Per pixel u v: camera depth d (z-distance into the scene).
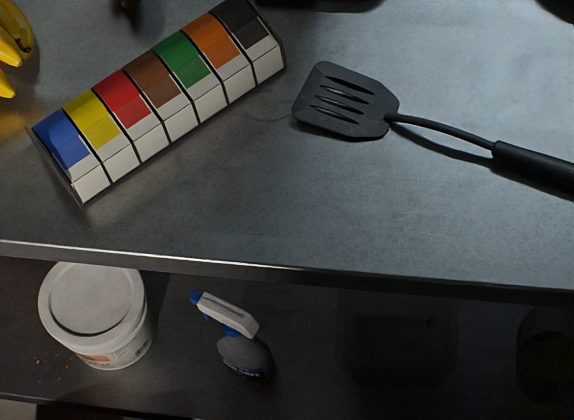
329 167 1.139
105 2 1.275
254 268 1.102
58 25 1.266
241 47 1.166
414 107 1.164
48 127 1.114
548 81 1.163
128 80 1.131
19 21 1.237
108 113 1.122
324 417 1.697
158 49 1.148
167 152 1.168
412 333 1.747
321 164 1.142
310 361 1.743
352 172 1.134
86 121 1.117
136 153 1.140
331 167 1.139
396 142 1.146
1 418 1.980
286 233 1.109
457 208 1.102
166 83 1.136
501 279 1.062
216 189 1.141
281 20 1.235
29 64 1.243
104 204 1.146
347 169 1.136
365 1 1.237
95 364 1.745
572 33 1.189
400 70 1.188
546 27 1.196
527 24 1.200
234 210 1.127
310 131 1.162
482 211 1.098
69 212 1.145
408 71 1.186
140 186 1.151
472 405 1.681
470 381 1.700
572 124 1.135
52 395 1.757
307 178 1.136
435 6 1.224
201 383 1.743
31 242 1.134
